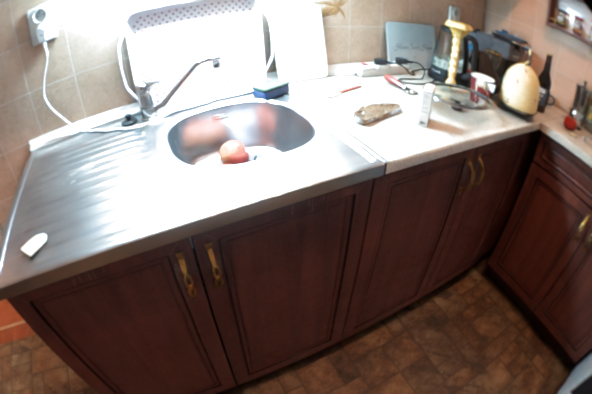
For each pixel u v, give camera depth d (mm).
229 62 948
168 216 556
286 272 782
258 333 899
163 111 915
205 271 660
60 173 704
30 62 680
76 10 660
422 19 1120
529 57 753
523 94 816
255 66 988
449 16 1147
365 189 715
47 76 733
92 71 796
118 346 697
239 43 925
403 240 933
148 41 811
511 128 815
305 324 979
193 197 592
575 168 817
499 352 1136
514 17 1061
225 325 801
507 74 853
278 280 788
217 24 864
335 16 995
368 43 1112
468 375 1089
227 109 927
